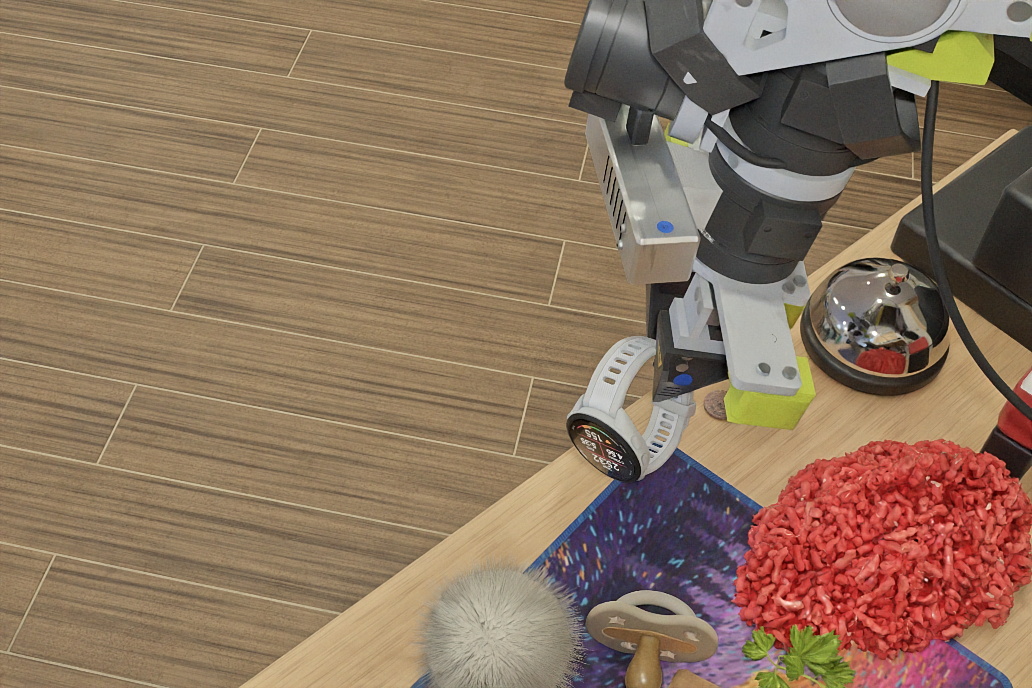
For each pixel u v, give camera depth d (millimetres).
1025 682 587
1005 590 591
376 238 2127
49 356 1941
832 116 440
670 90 459
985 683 582
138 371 1929
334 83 2382
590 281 2083
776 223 478
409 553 1745
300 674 576
